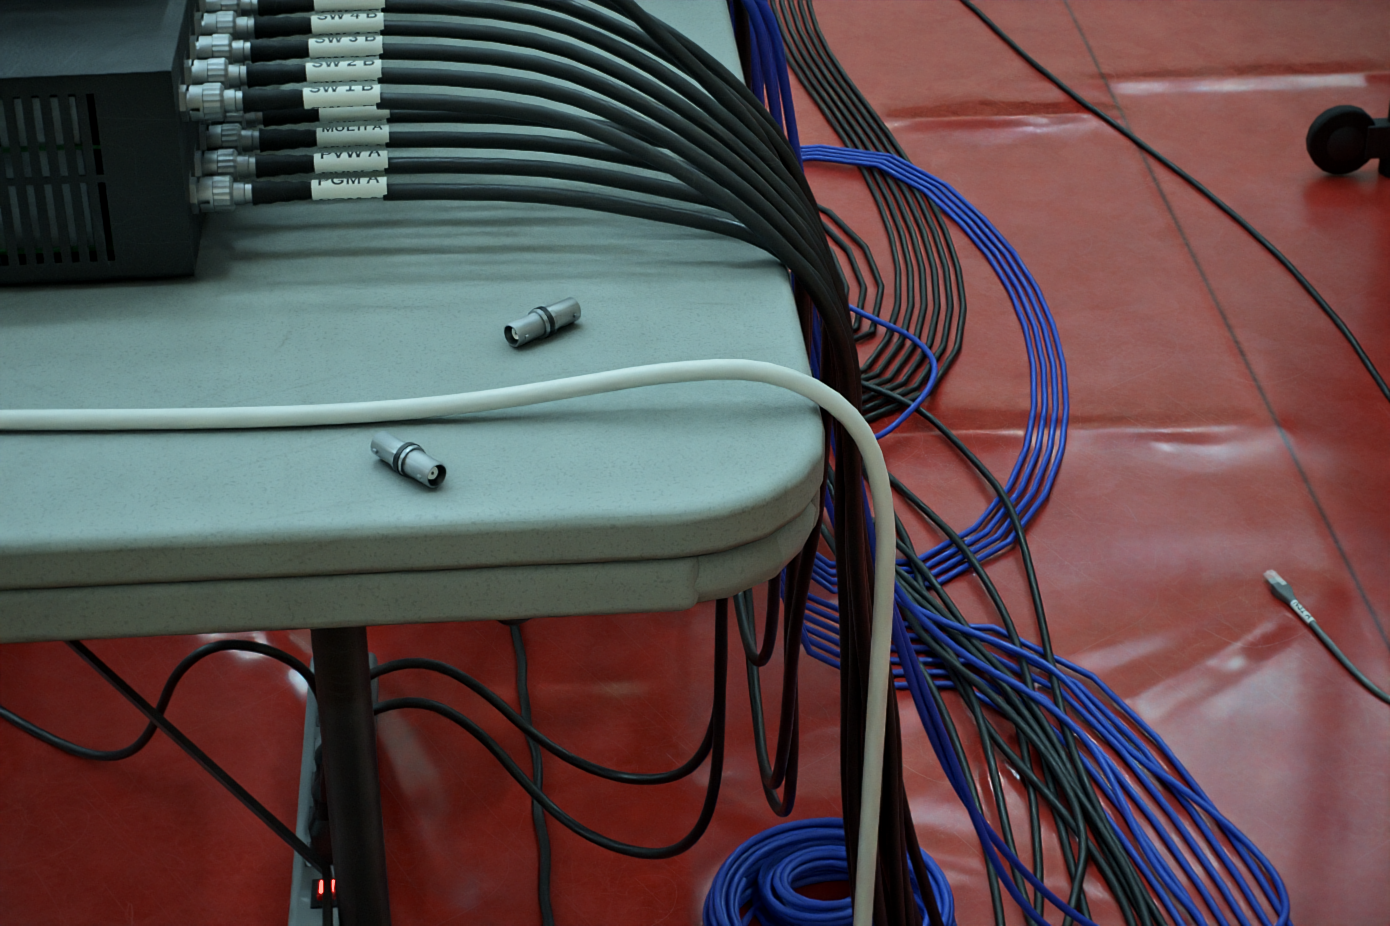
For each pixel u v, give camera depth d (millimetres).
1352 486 2370
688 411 1006
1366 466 2399
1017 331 2623
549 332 1053
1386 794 1997
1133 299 2678
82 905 1904
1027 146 2994
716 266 1108
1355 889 1905
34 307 1083
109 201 1078
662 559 960
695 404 1010
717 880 1855
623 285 1094
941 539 2303
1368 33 3267
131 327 1068
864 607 1210
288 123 1169
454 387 1023
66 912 1898
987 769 2028
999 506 2348
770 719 2085
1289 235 2797
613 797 2004
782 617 2204
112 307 1083
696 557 964
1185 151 2978
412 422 1001
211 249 1126
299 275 1105
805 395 1003
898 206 2858
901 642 1623
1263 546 2289
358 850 1247
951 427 2465
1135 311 2656
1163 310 2657
